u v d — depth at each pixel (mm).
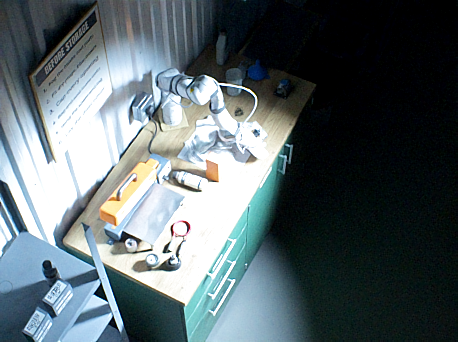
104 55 2790
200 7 3567
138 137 3430
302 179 4369
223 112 2972
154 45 3254
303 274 3995
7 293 2556
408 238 4121
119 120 3220
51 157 2776
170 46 3376
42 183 2787
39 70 2400
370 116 4657
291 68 4572
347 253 4069
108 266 3045
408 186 4335
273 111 3520
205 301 3306
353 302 3888
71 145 2862
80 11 2544
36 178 2739
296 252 4077
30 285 2577
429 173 4390
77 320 2836
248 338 3771
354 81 4835
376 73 4880
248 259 3838
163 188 3183
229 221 3159
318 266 4023
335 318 3833
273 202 3843
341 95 4761
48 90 2508
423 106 4709
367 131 4584
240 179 3288
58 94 2584
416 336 3755
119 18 2848
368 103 4722
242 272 3831
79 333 2802
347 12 5242
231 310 3869
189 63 3718
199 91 2828
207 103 3551
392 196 4293
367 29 4937
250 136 3223
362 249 4083
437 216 4206
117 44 2919
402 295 3905
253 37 4348
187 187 3264
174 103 3330
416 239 4116
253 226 3616
